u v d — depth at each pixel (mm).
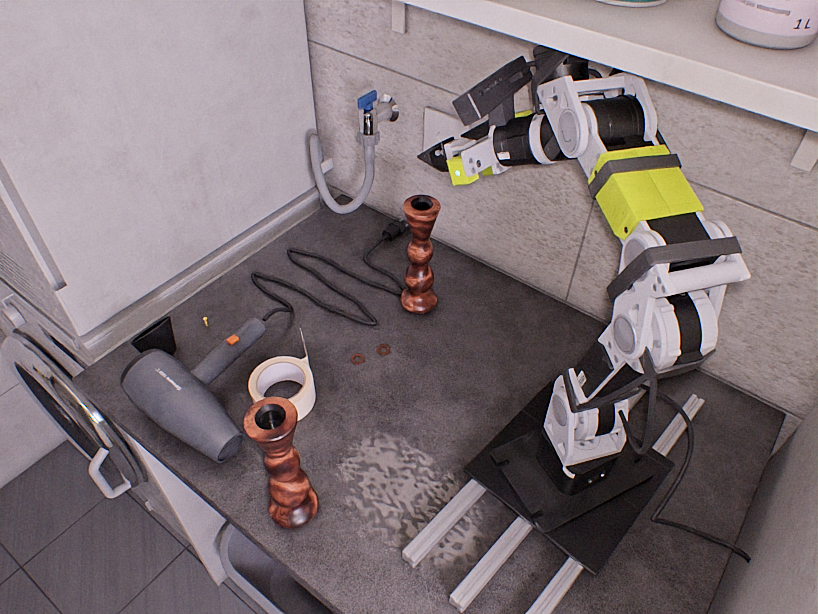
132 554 1636
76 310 946
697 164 789
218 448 800
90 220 895
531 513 759
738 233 808
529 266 1077
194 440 807
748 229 797
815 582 517
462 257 1146
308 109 1161
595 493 780
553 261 1036
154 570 1609
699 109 747
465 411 906
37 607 1534
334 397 917
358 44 1021
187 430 807
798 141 700
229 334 997
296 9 1027
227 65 967
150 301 1060
